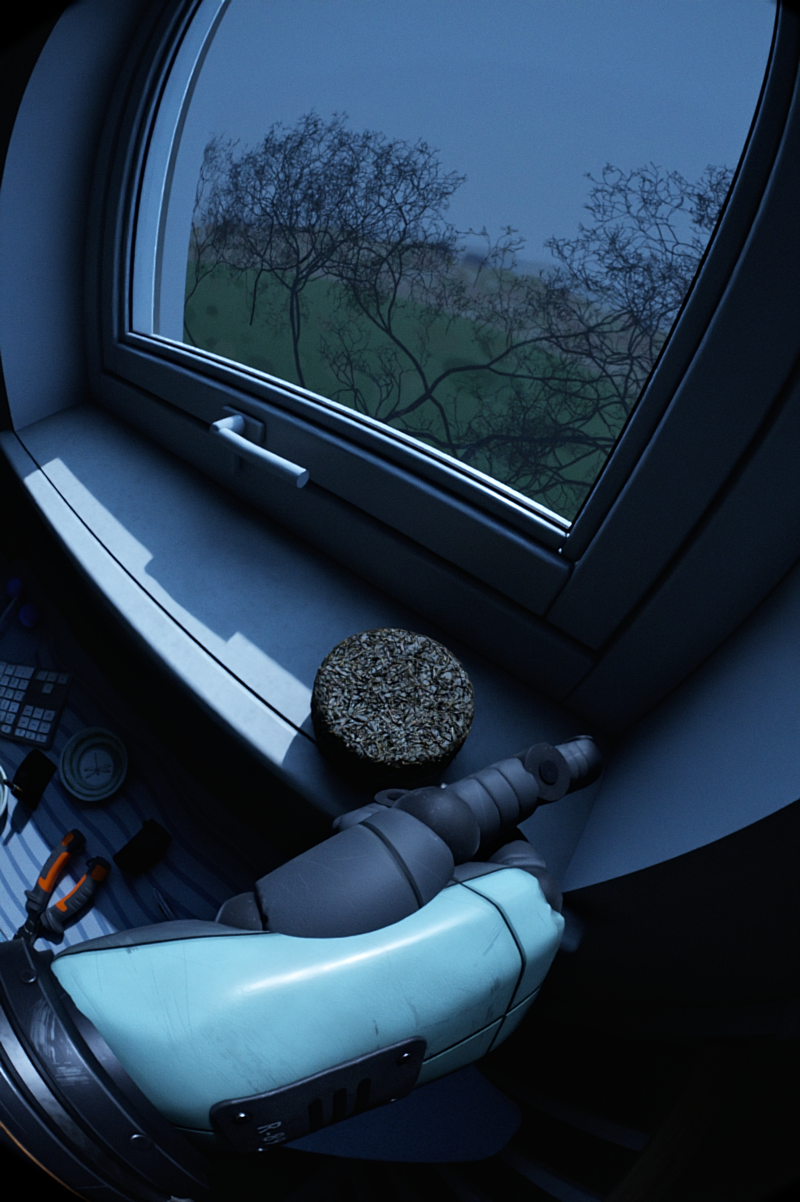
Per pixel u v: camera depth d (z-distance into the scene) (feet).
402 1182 0.808
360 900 0.205
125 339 1.442
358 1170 1.080
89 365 1.613
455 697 0.899
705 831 0.500
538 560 1.001
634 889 0.637
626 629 0.951
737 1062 0.618
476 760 1.013
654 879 0.588
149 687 1.987
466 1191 0.580
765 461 0.590
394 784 0.835
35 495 1.208
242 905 0.200
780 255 0.386
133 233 1.092
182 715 1.805
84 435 1.530
